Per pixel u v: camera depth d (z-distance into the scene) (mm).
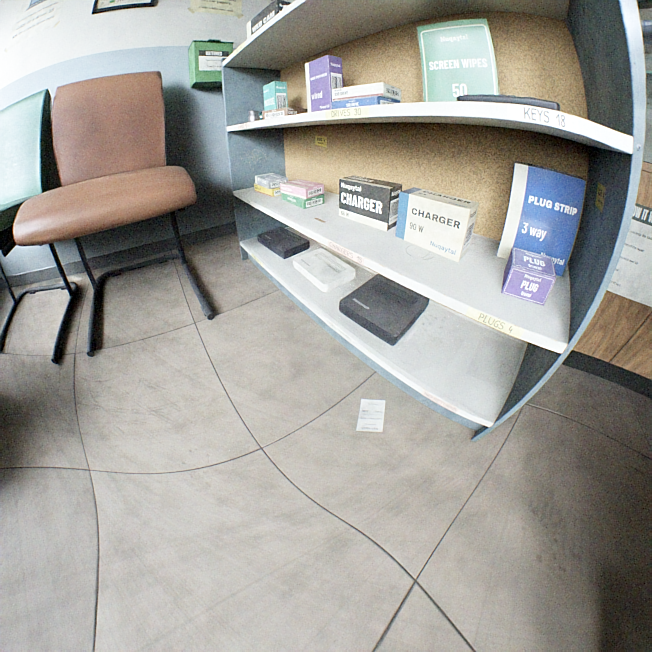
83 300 670
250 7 1079
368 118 372
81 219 367
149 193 461
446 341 393
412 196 408
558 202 205
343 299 549
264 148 974
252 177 970
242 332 615
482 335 368
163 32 877
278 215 641
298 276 728
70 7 519
